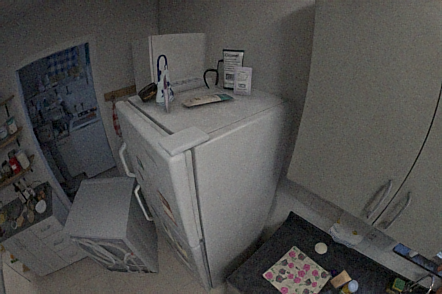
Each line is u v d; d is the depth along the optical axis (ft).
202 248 2.401
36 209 2.763
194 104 2.110
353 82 1.088
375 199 1.194
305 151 1.681
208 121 1.826
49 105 6.500
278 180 3.548
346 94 1.174
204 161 1.565
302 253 2.862
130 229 3.567
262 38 2.595
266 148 2.335
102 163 8.583
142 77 3.427
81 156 7.465
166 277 4.638
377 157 1.110
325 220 2.907
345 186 1.435
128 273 4.483
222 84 3.139
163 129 1.789
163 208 2.258
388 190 0.988
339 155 1.405
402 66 0.705
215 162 1.681
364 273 2.104
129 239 3.325
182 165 1.397
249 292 2.286
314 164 1.647
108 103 4.707
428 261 0.990
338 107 1.271
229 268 4.087
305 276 2.421
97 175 8.607
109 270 4.271
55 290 2.613
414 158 0.815
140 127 1.725
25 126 2.711
